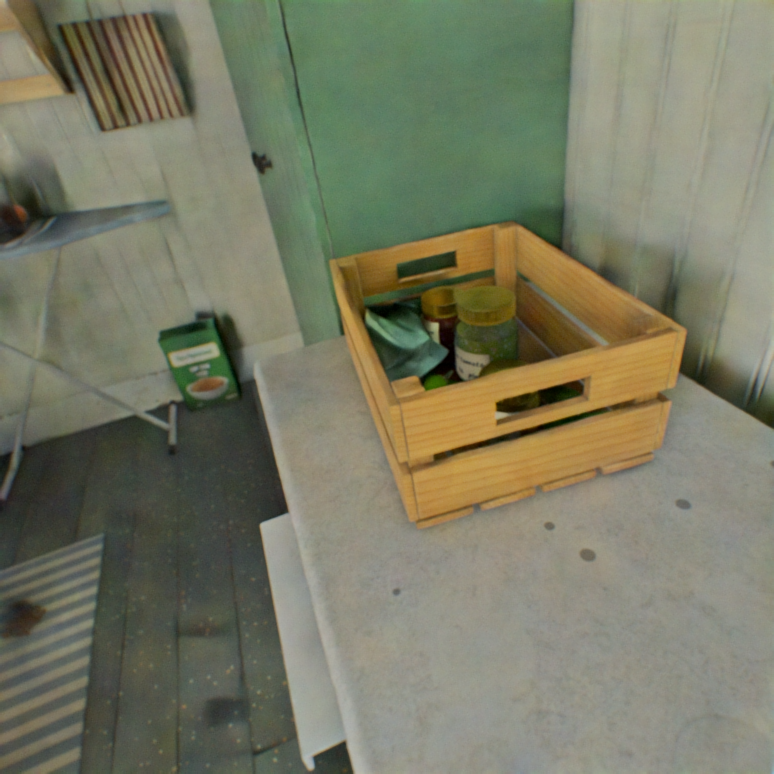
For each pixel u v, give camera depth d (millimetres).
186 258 2062
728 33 575
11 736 1214
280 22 659
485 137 828
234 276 2166
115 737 1190
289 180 925
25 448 2169
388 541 496
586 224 904
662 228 748
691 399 609
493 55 769
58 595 1530
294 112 716
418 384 426
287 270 1593
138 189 1883
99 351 2127
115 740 1184
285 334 2382
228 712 1203
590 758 334
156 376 2258
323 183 776
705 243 688
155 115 1760
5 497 1924
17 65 1601
